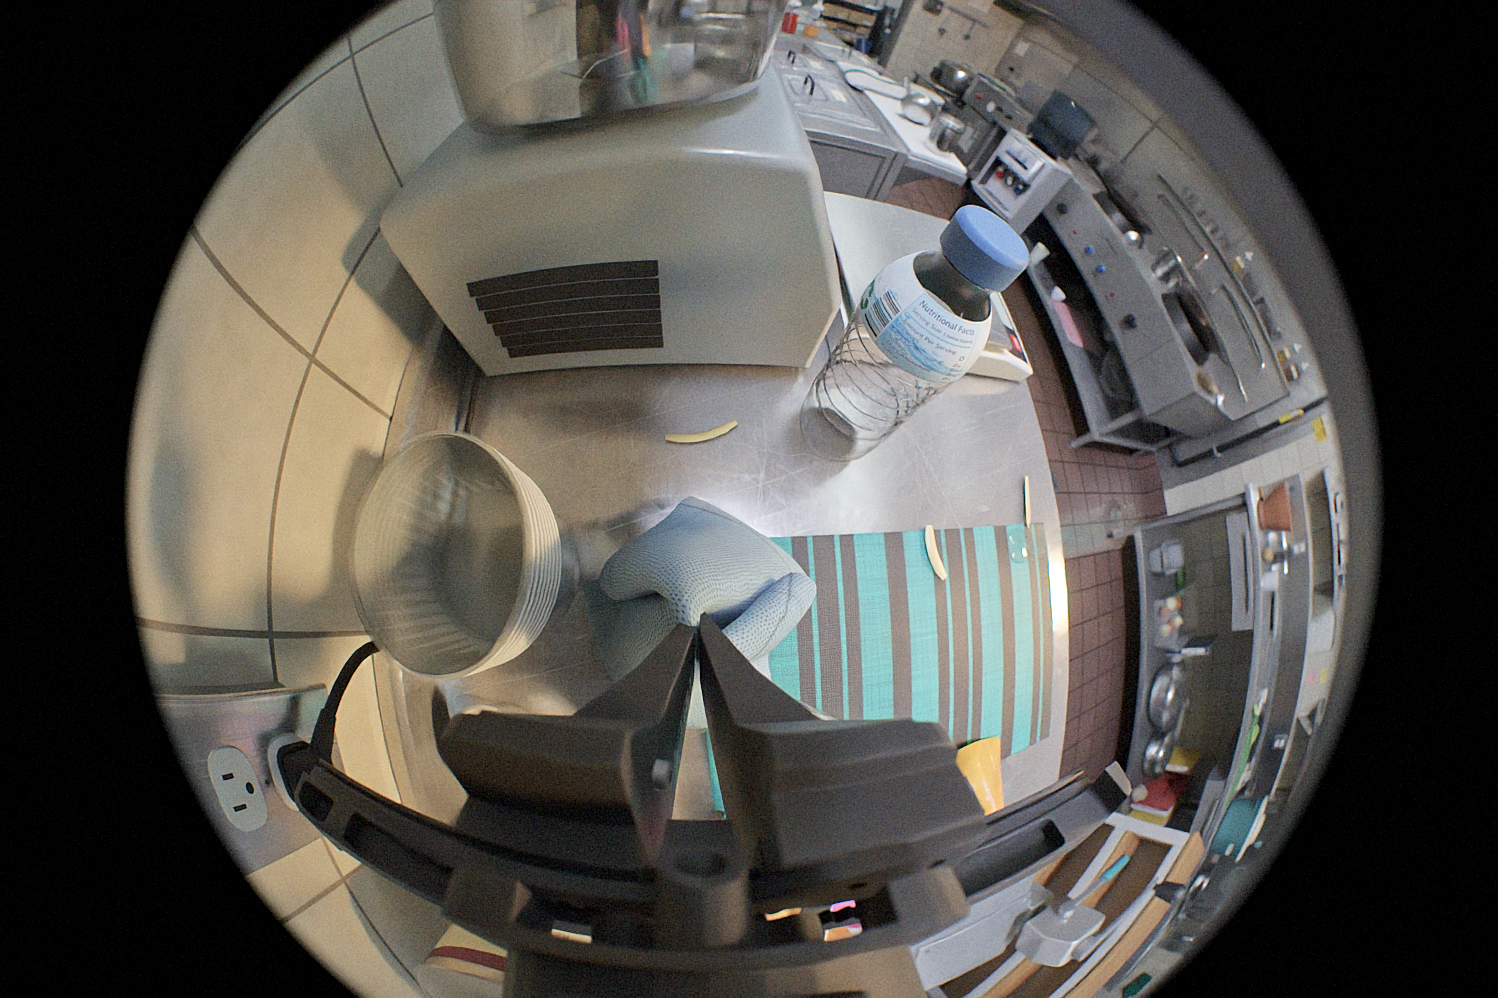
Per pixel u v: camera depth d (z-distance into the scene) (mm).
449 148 104
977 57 1504
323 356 117
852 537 287
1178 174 612
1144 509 1579
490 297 175
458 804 182
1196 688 1027
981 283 115
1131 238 851
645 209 142
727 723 72
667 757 71
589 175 117
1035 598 303
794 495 289
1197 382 792
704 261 181
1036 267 1551
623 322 220
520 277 166
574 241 153
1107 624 1359
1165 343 835
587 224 144
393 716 154
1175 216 807
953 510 308
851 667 266
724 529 225
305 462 114
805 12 1016
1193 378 744
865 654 269
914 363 155
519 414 270
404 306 187
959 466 319
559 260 163
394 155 105
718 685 80
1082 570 1386
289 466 101
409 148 115
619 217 144
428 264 134
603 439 277
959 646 281
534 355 237
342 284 115
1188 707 1044
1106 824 749
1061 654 298
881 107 541
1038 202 1137
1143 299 881
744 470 288
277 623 83
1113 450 1606
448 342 231
